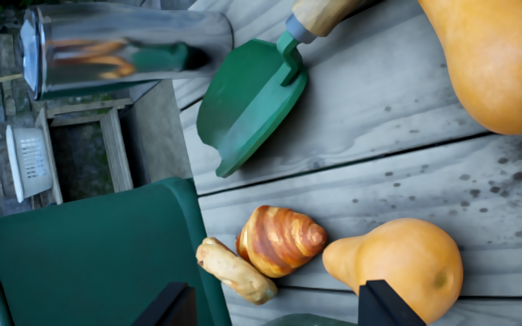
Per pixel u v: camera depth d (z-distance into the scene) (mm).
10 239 464
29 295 461
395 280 223
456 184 253
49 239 493
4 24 2530
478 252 249
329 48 308
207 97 379
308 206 359
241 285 353
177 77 380
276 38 347
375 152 296
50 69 278
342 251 285
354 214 322
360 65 290
